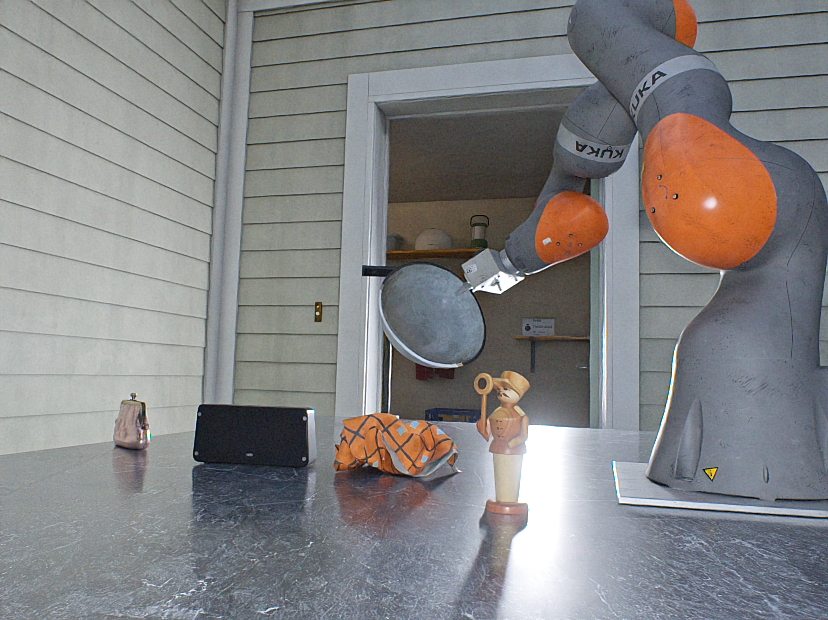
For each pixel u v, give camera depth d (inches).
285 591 16.16
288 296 105.42
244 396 105.94
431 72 102.18
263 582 16.79
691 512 27.18
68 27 76.43
